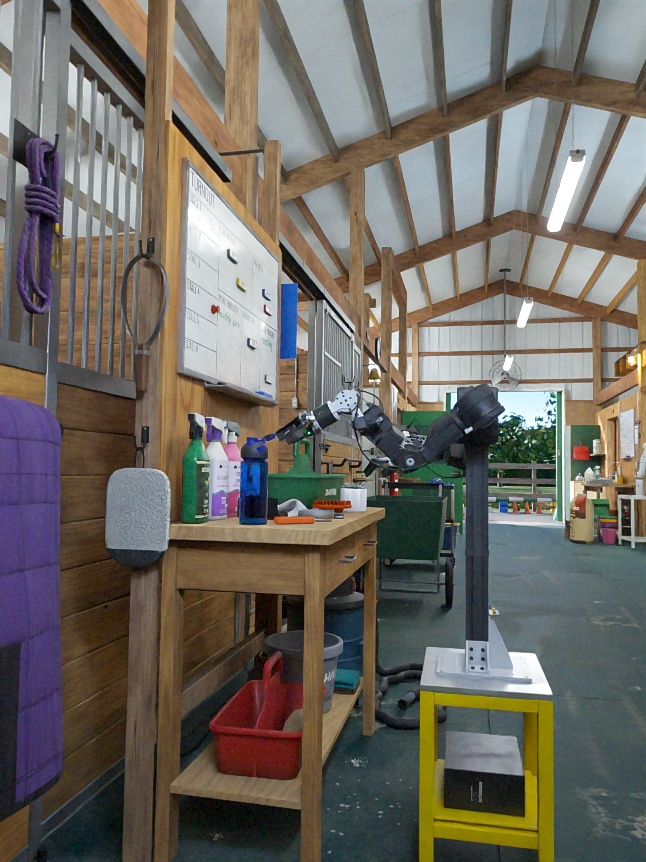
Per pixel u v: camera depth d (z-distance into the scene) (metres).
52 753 1.326
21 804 1.234
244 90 3.413
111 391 2.106
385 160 7.633
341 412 1.678
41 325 1.694
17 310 1.707
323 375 4.833
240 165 3.360
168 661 1.687
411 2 5.296
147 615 1.675
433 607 4.888
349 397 1.662
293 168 7.194
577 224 9.962
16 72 1.591
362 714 2.711
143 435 1.704
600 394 12.944
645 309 9.801
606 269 11.539
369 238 9.366
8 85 4.871
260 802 1.613
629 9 5.573
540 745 1.576
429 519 4.661
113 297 2.156
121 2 2.215
